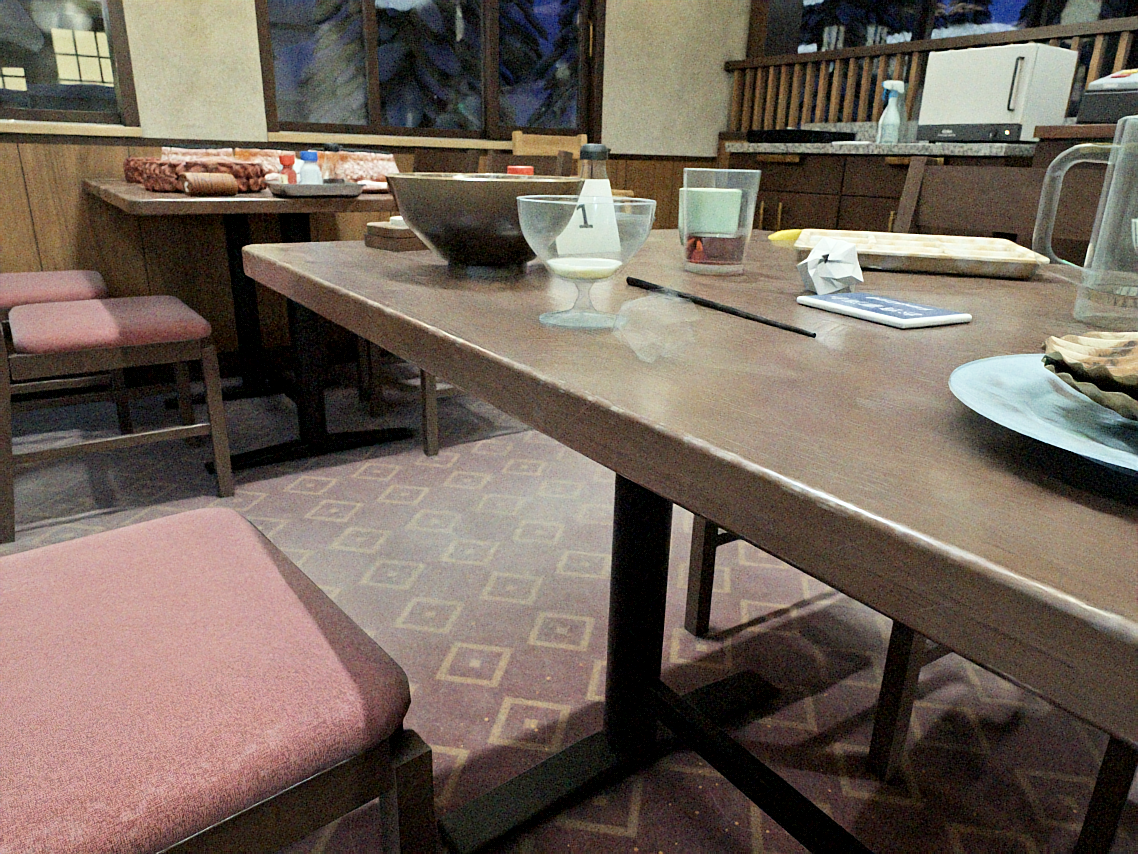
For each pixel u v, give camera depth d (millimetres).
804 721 1217
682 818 1031
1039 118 2480
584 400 361
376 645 647
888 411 347
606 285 671
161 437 1819
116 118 2593
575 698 1254
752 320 539
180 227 2716
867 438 312
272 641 626
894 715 1065
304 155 1779
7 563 735
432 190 640
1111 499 260
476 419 2564
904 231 1418
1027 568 213
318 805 560
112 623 642
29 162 2426
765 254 933
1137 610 194
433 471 2134
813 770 1119
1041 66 2402
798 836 851
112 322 1739
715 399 357
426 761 613
